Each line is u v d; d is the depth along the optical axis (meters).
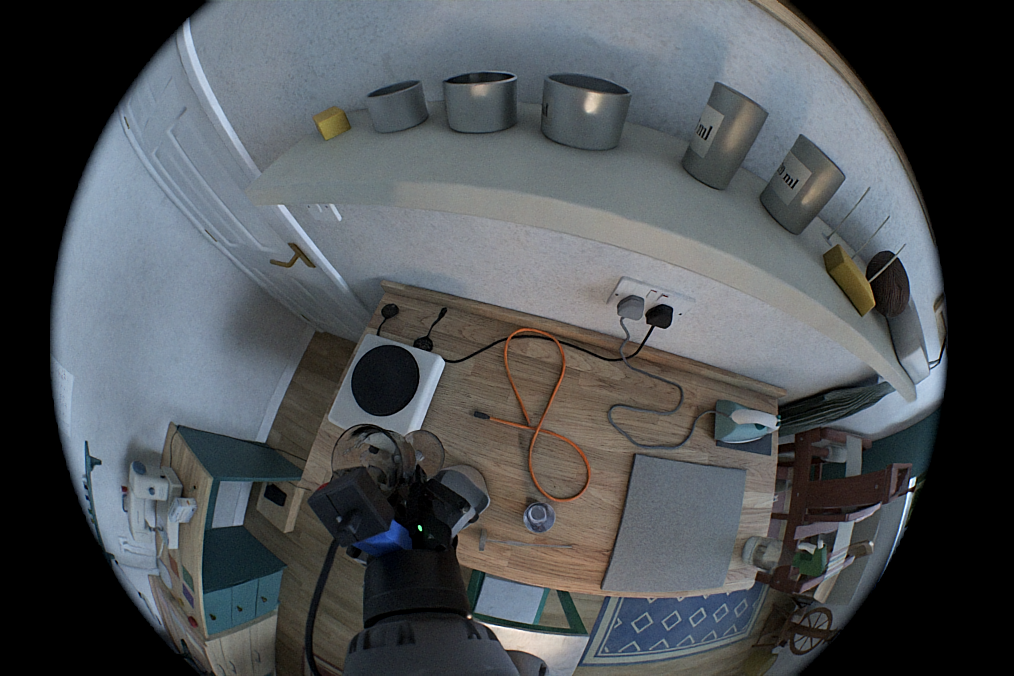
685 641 0.722
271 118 0.241
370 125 0.199
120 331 0.365
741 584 0.322
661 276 0.367
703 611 0.807
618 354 0.598
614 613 0.908
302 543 1.078
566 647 0.407
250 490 1.184
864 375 0.268
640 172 0.145
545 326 0.599
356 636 0.078
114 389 0.328
